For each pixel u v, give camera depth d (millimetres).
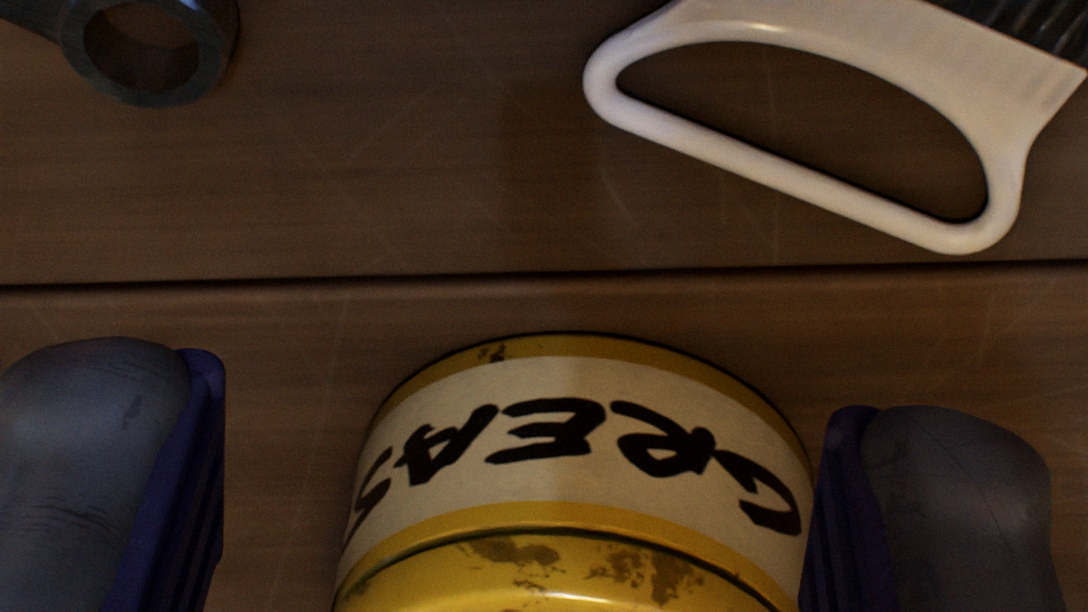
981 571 139
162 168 444
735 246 445
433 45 416
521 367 458
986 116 411
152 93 415
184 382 149
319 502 510
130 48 420
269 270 460
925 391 468
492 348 465
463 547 432
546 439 445
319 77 424
